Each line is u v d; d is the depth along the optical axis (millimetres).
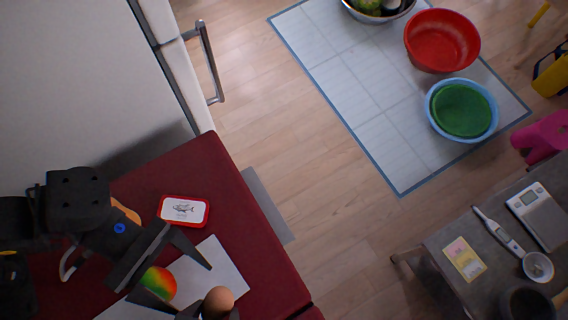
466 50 2109
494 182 1918
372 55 2171
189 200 851
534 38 2221
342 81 2110
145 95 852
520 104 2068
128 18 653
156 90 858
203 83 2103
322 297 1723
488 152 1973
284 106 2057
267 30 2229
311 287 1738
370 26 2240
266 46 2190
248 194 884
